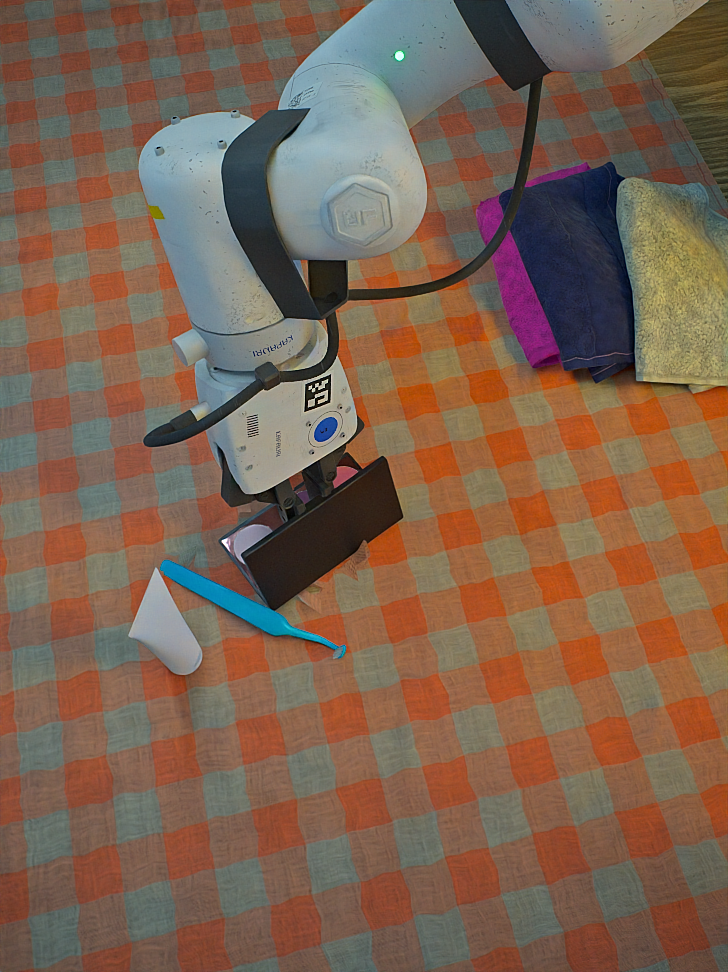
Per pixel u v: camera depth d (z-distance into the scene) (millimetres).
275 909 607
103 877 615
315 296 538
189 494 744
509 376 795
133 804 636
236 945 597
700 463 757
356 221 447
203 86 956
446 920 604
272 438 581
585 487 747
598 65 438
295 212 449
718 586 708
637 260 756
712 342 776
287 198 445
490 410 779
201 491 745
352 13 1008
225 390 543
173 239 473
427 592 706
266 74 964
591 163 907
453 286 839
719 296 779
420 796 639
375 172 433
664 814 633
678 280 762
